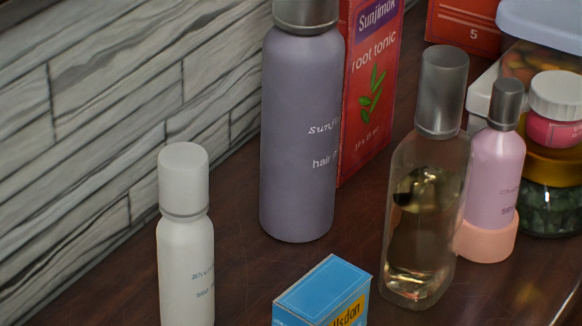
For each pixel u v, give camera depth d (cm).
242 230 62.8
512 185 58.7
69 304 57.4
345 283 48.8
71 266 59.1
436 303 58.6
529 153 60.9
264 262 60.7
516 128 63.0
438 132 52.8
